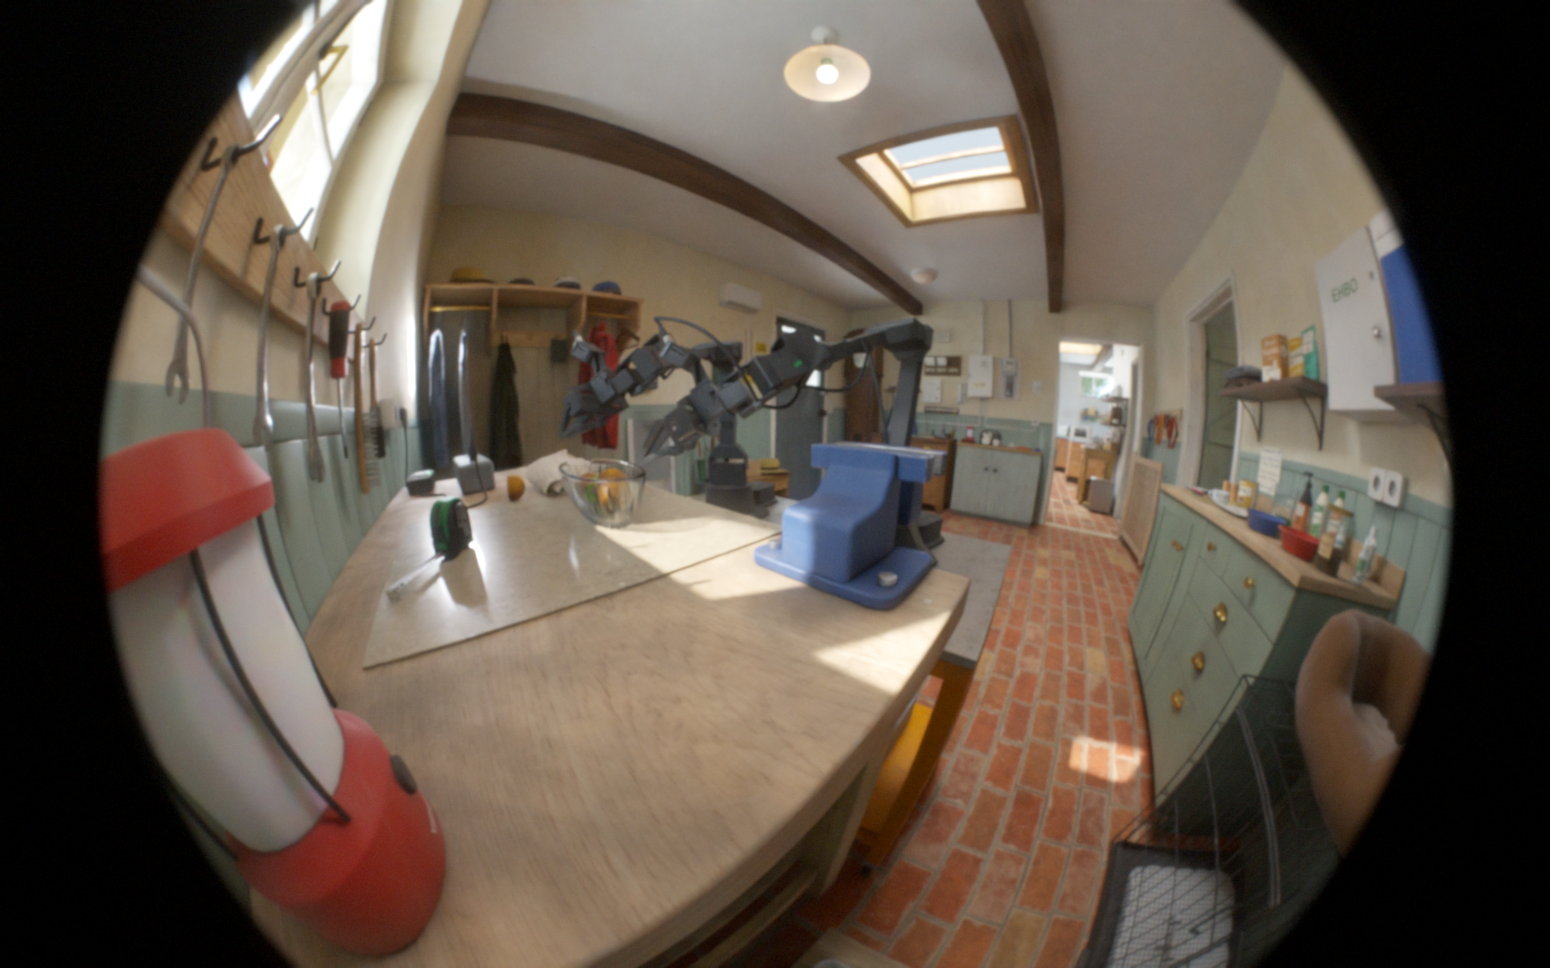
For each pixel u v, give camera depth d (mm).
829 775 139
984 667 1306
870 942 362
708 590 322
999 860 501
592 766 131
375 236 320
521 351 1730
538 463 722
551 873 72
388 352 607
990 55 465
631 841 97
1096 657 1204
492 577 302
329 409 250
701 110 962
